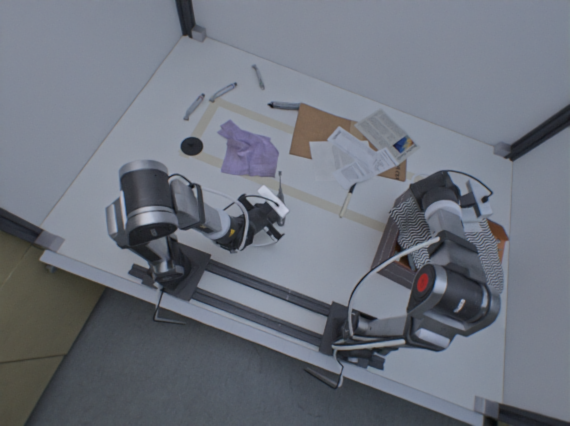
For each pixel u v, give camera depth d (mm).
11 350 958
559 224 822
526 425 670
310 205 922
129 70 899
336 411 1436
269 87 1071
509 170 1089
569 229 788
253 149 950
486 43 826
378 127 1069
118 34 806
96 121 846
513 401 763
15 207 698
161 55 1025
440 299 389
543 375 714
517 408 704
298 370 1477
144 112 959
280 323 755
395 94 1066
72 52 693
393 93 1066
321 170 973
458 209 507
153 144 922
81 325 1310
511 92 922
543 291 795
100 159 879
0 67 560
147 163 389
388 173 1002
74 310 1218
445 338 420
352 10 867
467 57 875
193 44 1094
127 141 913
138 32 877
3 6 528
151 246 491
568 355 677
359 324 596
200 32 1072
